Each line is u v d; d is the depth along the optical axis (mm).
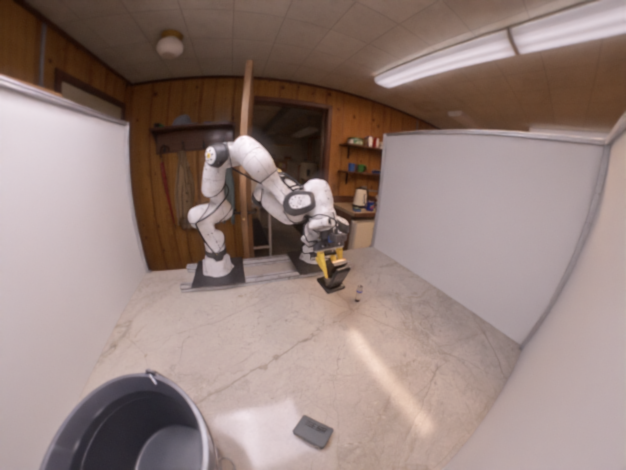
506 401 239
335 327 741
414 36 721
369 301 908
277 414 380
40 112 169
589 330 105
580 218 293
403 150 1156
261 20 702
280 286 1001
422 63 937
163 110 1304
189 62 1029
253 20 693
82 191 399
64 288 287
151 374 247
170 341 546
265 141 5132
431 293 950
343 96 1942
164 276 938
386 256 1409
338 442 307
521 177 506
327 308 855
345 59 1181
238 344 613
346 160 2239
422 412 358
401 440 291
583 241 280
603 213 180
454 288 881
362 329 728
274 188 753
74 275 341
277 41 947
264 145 5163
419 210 1105
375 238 1542
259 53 1094
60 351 210
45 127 197
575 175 293
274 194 760
